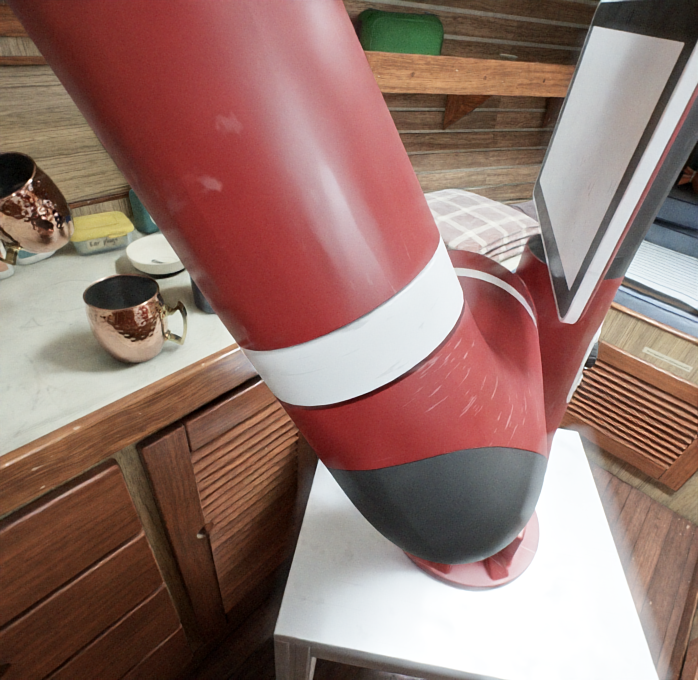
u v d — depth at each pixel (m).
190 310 0.696
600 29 0.342
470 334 0.200
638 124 0.223
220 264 0.155
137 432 0.522
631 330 1.364
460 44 1.258
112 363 0.587
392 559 0.546
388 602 0.507
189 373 0.542
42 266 0.747
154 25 0.119
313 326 0.161
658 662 1.150
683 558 1.386
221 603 0.952
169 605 0.793
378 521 0.237
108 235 0.778
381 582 0.523
